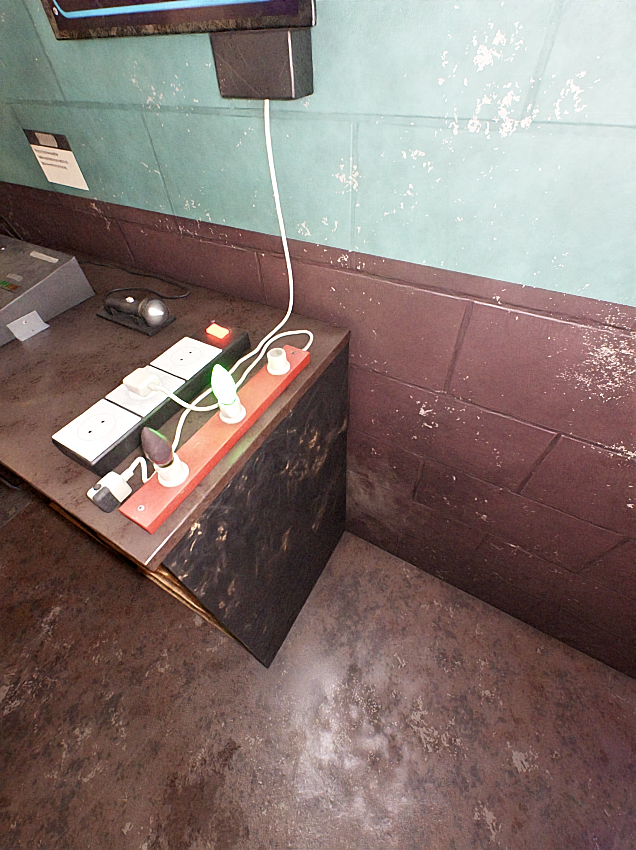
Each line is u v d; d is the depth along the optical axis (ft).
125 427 1.636
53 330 2.438
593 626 3.154
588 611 3.043
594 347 1.648
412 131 1.454
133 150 2.226
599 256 1.419
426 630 3.739
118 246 2.958
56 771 3.144
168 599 4.050
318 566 3.906
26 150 2.738
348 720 3.288
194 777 3.082
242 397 1.828
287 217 1.998
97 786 3.070
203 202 2.221
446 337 1.996
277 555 2.627
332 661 3.594
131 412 1.717
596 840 2.756
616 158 1.220
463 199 1.522
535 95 1.218
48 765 3.172
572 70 1.141
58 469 1.657
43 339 2.371
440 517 3.227
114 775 3.111
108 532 1.438
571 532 2.518
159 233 2.607
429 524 3.401
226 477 1.623
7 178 3.111
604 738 3.135
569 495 2.305
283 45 1.343
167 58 1.751
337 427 2.797
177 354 1.982
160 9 1.531
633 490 2.044
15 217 3.481
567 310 1.603
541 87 1.199
